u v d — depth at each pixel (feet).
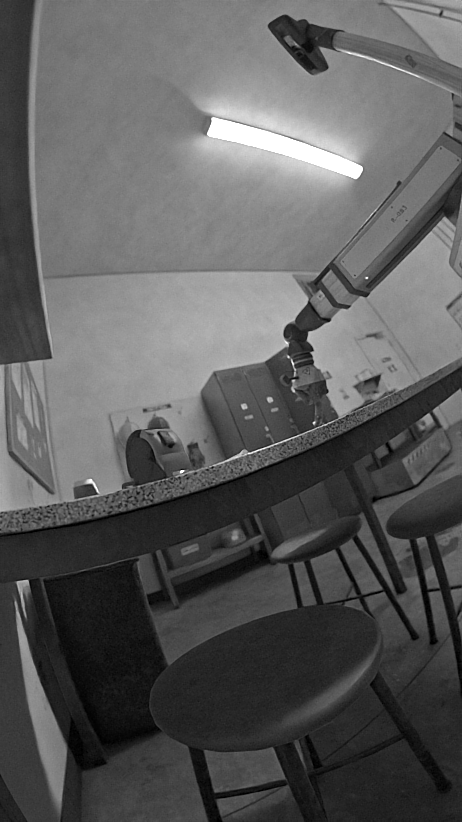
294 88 7.925
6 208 0.450
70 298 11.369
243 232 13.174
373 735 0.684
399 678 1.119
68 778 0.604
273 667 0.717
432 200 1.430
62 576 2.193
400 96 8.534
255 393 8.998
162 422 8.647
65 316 10.779
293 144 9.432
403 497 6.422
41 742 0.742
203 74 7.041
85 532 0.855
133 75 6.587
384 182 12.679
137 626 2.073
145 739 1.243
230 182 10.726
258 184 11.142
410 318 14.699
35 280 0.604
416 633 1.513
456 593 1.735
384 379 13.284
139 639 1.992
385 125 9.736
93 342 10.415
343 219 14.304
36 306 0.666
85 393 9.161
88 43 5.472
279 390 9.288
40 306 0.671
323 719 0.382
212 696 0.626
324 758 0.651
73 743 1.037
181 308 12.558
